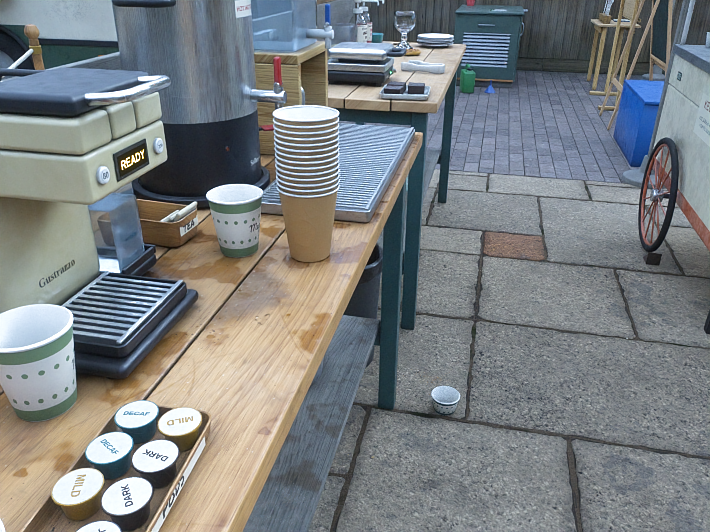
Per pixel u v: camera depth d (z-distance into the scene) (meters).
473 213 3.398
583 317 2.423
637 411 1.924
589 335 2.309
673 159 2.667
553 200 3.594
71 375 0.601
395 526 1.526
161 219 1.010
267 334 0.735
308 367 0.682
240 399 0.627
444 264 2.830
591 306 2.501
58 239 0.707
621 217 3.365
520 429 1.846
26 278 0.663
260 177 1.186
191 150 1.053
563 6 7.323
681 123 2.755
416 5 7.664
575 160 4.306
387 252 1.677
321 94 1.528
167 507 0.491
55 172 0.560
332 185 0.861
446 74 2.375
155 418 0.558
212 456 0.555
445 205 3.503
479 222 3.284
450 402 1.943
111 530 0.449
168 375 0.662
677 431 1.844
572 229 3.210
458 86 6.733
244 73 1.060
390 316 1.765
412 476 1.674
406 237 2.161
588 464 1.719
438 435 1.818
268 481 1.260
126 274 0.808
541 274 2.750
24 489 0.520
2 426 0.588
